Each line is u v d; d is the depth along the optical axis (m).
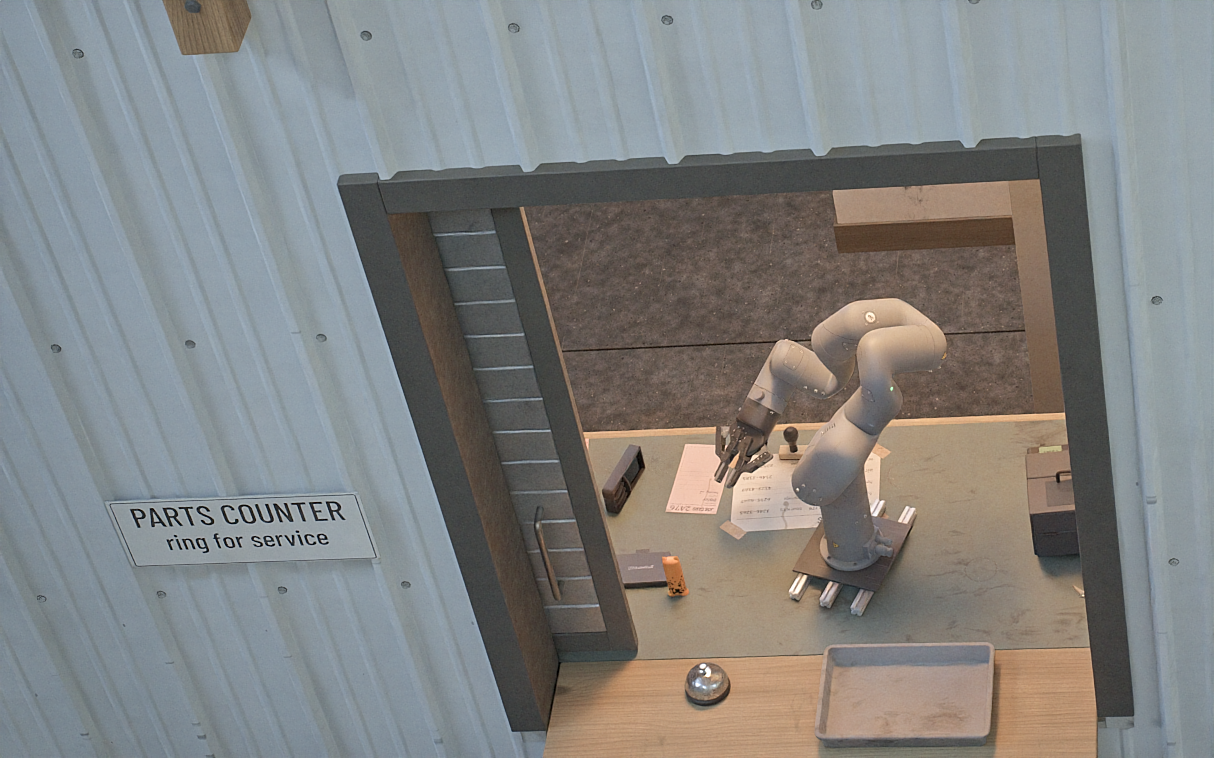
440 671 5.109
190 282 4.505
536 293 4.681
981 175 4.201
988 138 4.184
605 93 4.179
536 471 4.971
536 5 4.085
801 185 4.241
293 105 4.247
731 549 5.453
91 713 5.270
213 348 4.603
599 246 7.700
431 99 4.218
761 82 4.146
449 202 4.319
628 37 4.111
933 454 5.578
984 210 7.416
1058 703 5.052
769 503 5.534
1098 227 4.284
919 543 5.399
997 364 7.127
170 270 4.495
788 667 5.203
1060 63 4.077
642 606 5.370
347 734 5.253
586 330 7.440
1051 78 4.101
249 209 4.369
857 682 5.148
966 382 7.092
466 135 4.255
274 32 4.157
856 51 4.091
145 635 5.106
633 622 5.247
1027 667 5.126
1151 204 4.245
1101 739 5.092
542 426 4.894
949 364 7.151
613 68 4.152
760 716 5.122
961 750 5.000
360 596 4.988
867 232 7.483
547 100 4.202
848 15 4.051
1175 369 4.468
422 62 4.173
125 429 4.747
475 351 4.786
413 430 4.693
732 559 5.433
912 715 5.071
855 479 5.220
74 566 4.994
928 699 5.095
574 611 5.214
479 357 4.794
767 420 5.345
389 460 4.743
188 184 4.370
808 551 5.385
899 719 5.068
